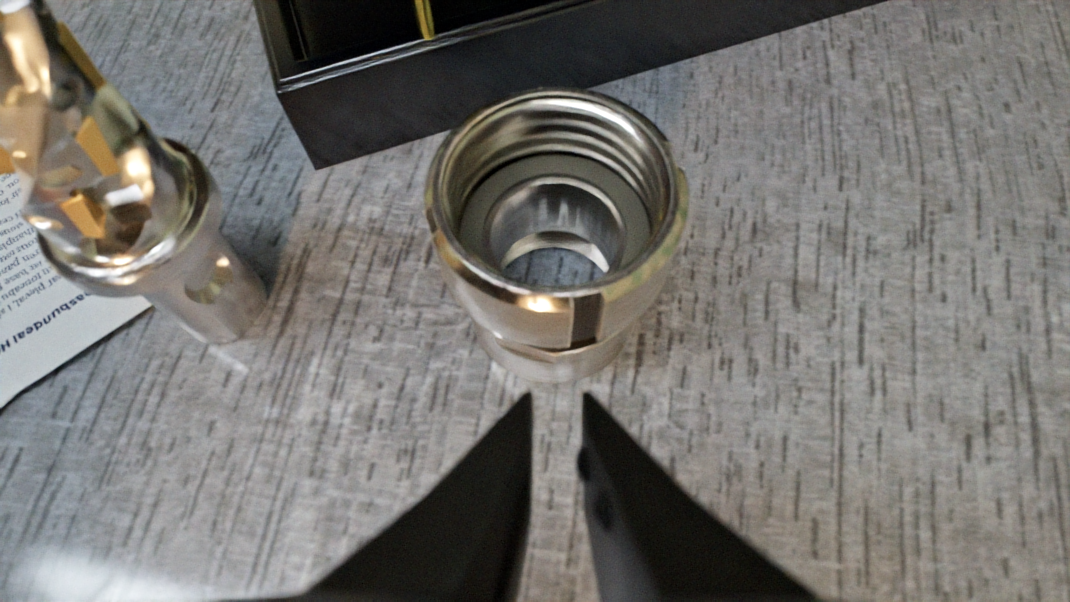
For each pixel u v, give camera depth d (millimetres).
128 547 218
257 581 213
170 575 214
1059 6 298
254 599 61
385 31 288
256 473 227
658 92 285
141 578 214
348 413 234
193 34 309
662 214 176
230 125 287
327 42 287
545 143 207
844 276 248
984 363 233
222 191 273
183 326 232
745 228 257
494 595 90
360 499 222
